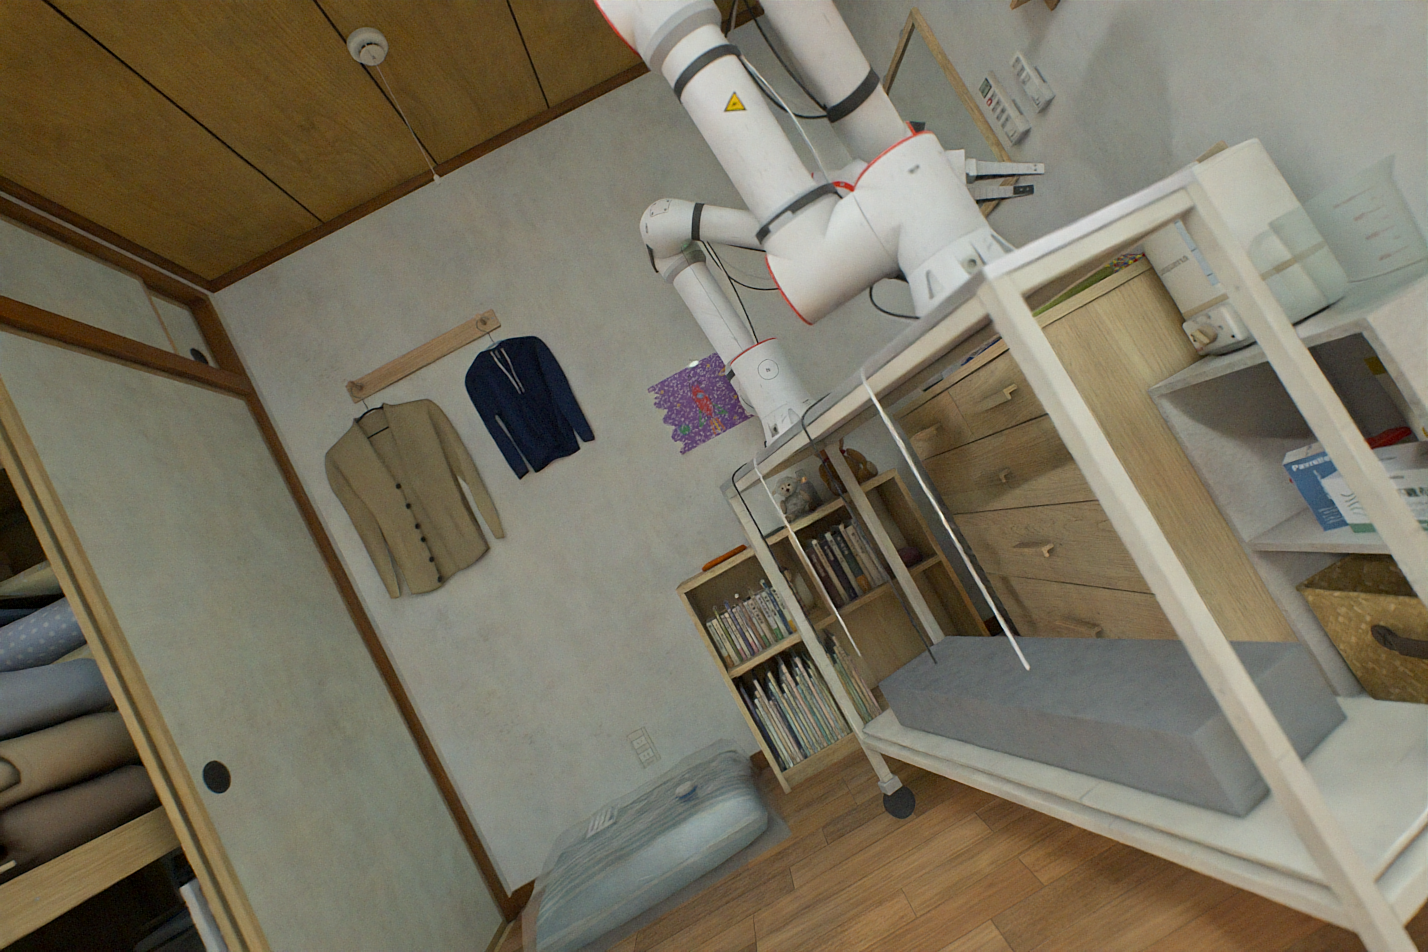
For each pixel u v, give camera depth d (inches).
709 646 82.76
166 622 61.83
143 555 63.28
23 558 94.26
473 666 93.95
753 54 102.48
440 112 90.66
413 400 97.12
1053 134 61.95
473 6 78.60
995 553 77.05
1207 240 29.27
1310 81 41.09
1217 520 47.70
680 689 94.04
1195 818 31.27
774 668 93.46
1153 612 52.45
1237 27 43.27
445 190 99.96
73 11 59.66
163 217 83.67
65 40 61.36
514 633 94.42
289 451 95.61
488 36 83.43
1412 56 36.27
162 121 72.53
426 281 98.70
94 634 56.36
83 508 59.83
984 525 75.88
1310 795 24.19
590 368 97.86
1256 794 30.17
